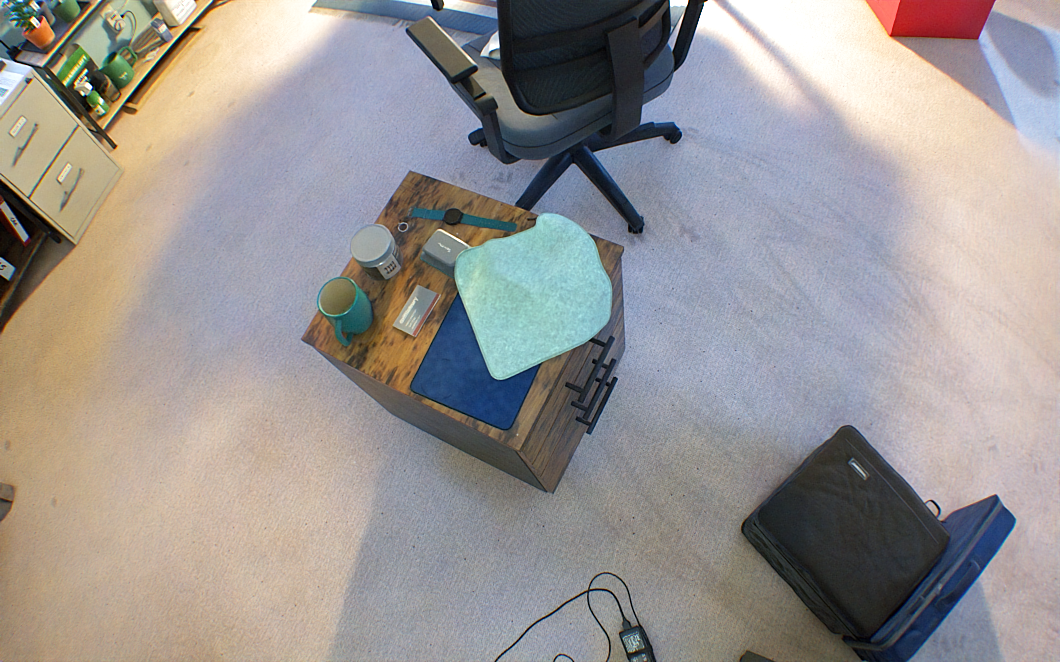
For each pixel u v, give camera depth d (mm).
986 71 1943
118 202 2266
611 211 1897
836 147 1883
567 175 1968
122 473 1793
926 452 1489
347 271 1251
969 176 1779
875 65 2000
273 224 2066
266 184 2143
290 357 1861
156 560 1665
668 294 1771
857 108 1933
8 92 1637
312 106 2261
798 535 1242
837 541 1216
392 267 1209
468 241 1237
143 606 1610
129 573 1656
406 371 1151
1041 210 1690
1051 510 1340
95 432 1867
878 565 1178
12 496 1805
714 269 1780
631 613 1464
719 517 1523
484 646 1478
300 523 1661
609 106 1478
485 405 1103
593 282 1154
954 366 1561
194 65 2530
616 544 1536
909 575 1159
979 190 1754
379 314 1203
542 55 1253
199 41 2607
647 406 1659
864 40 2054
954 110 1887
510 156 1531
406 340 1174
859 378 1599
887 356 1608
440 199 1285
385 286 1225
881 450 1516
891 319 1645
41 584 1670
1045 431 1429
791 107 1964
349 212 2034
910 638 1078
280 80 2358
